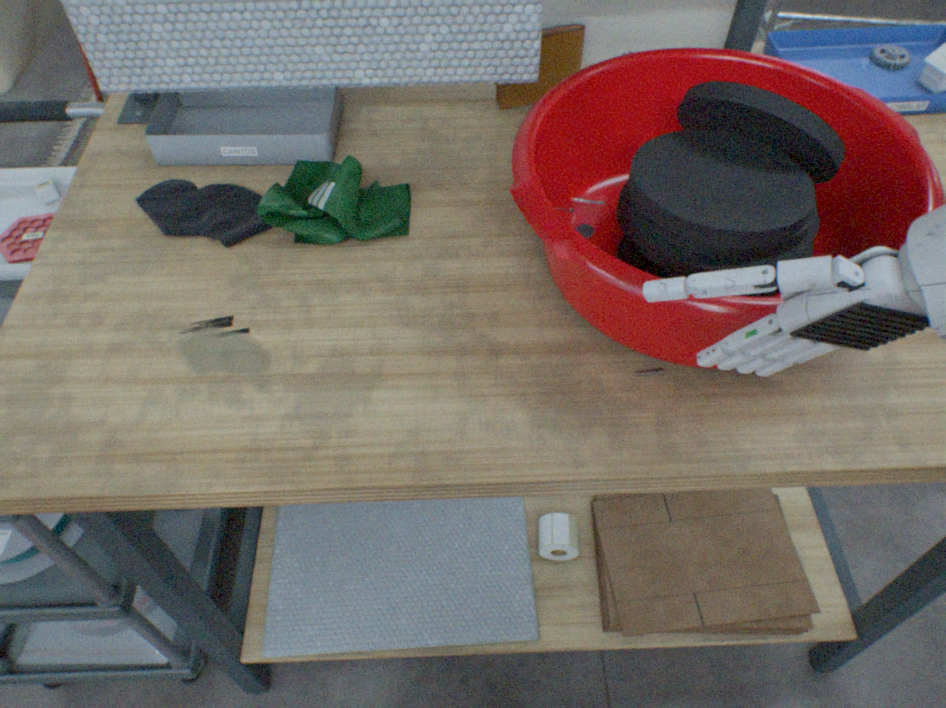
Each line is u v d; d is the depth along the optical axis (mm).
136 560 863
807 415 673
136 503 644
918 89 988
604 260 602
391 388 696
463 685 1376
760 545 1256
